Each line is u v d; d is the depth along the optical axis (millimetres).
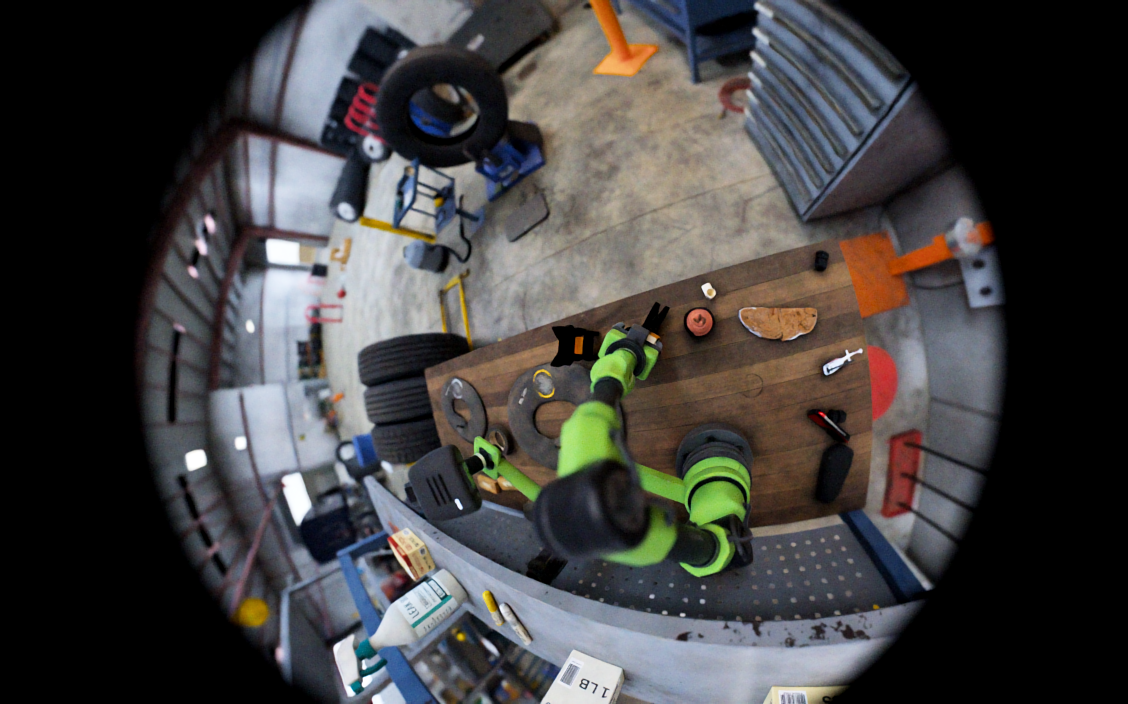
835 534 260
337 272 7746
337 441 11213
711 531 194
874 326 669
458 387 878
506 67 1900
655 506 144
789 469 363
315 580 492
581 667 144
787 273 362
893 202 472
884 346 638
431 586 273
